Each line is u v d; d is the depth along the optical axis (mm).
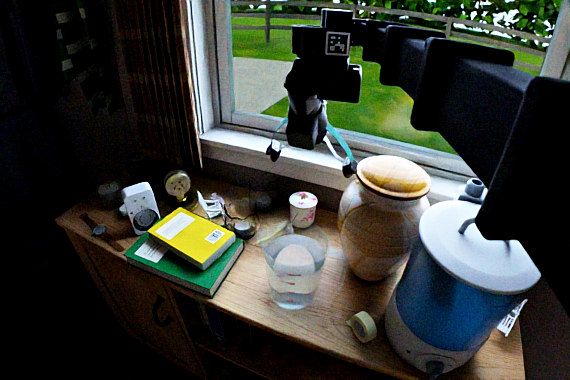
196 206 852
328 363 793
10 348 1084
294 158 781
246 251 717
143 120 845
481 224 100
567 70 477
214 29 768
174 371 1115
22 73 929
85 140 1208
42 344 1130
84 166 1329
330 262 693
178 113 772
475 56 144
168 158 877
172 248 650
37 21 869
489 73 109
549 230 73
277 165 838
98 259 825
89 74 909
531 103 74
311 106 402
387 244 522
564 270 66
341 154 803
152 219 755
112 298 967
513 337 510
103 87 897
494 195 93
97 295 1390
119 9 669
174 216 725
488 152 108
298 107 393
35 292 1358
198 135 829
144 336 1073
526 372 879
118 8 667
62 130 1257
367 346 520
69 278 1460
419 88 162
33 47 869
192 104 737
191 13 700
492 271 339
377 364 490
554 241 71
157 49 693
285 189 888
